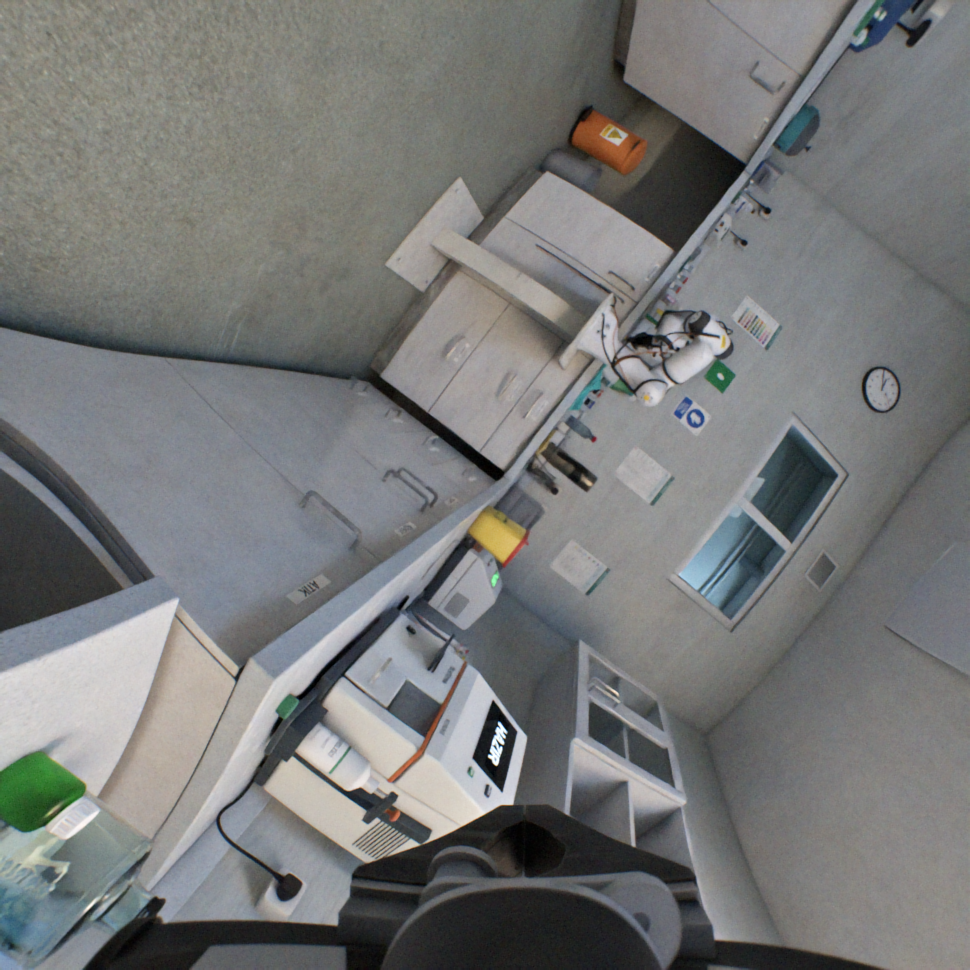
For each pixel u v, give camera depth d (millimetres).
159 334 973
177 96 685
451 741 786
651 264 2002
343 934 78
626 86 2090
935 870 1339
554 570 2947
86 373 659
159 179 731
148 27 631
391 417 1933
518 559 2970
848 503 2592
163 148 708
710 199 2420
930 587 1892
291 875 715
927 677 1679
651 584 2875
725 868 1674
